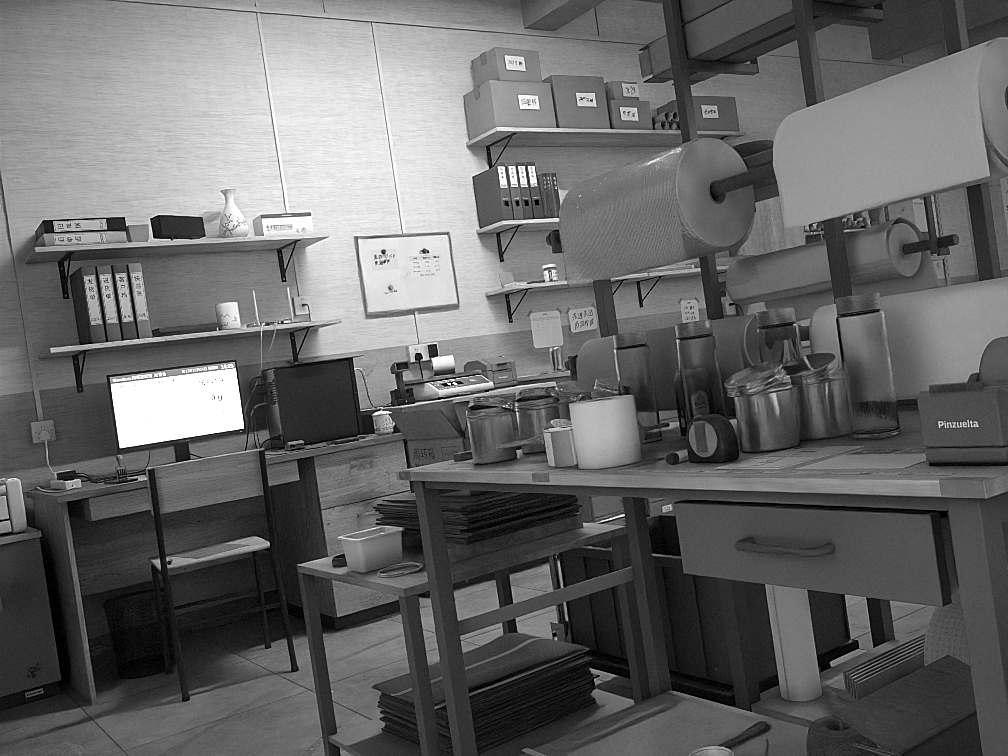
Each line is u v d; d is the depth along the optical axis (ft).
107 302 13.207
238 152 15.234
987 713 3.265
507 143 17.316
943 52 26.279
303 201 15.776
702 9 6.722
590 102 18.006
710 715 6.522
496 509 7.206
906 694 4.797
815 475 3.684
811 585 3.814
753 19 6.384
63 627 12.351
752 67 7.217
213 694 11.136
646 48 7.265
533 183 17.321
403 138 16.882
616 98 18.631
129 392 13.301
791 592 7.007
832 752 5.346
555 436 5.192
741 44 6.693
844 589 3.689
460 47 17.669
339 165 16.175
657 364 6.164
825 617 8.052
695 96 19.583
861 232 6.099
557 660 7.758
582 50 19.260
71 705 11.536
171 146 14.665
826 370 4.705
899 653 7.193
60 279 13.665
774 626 7.098
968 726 4.653
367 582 6.961
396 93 16.869
